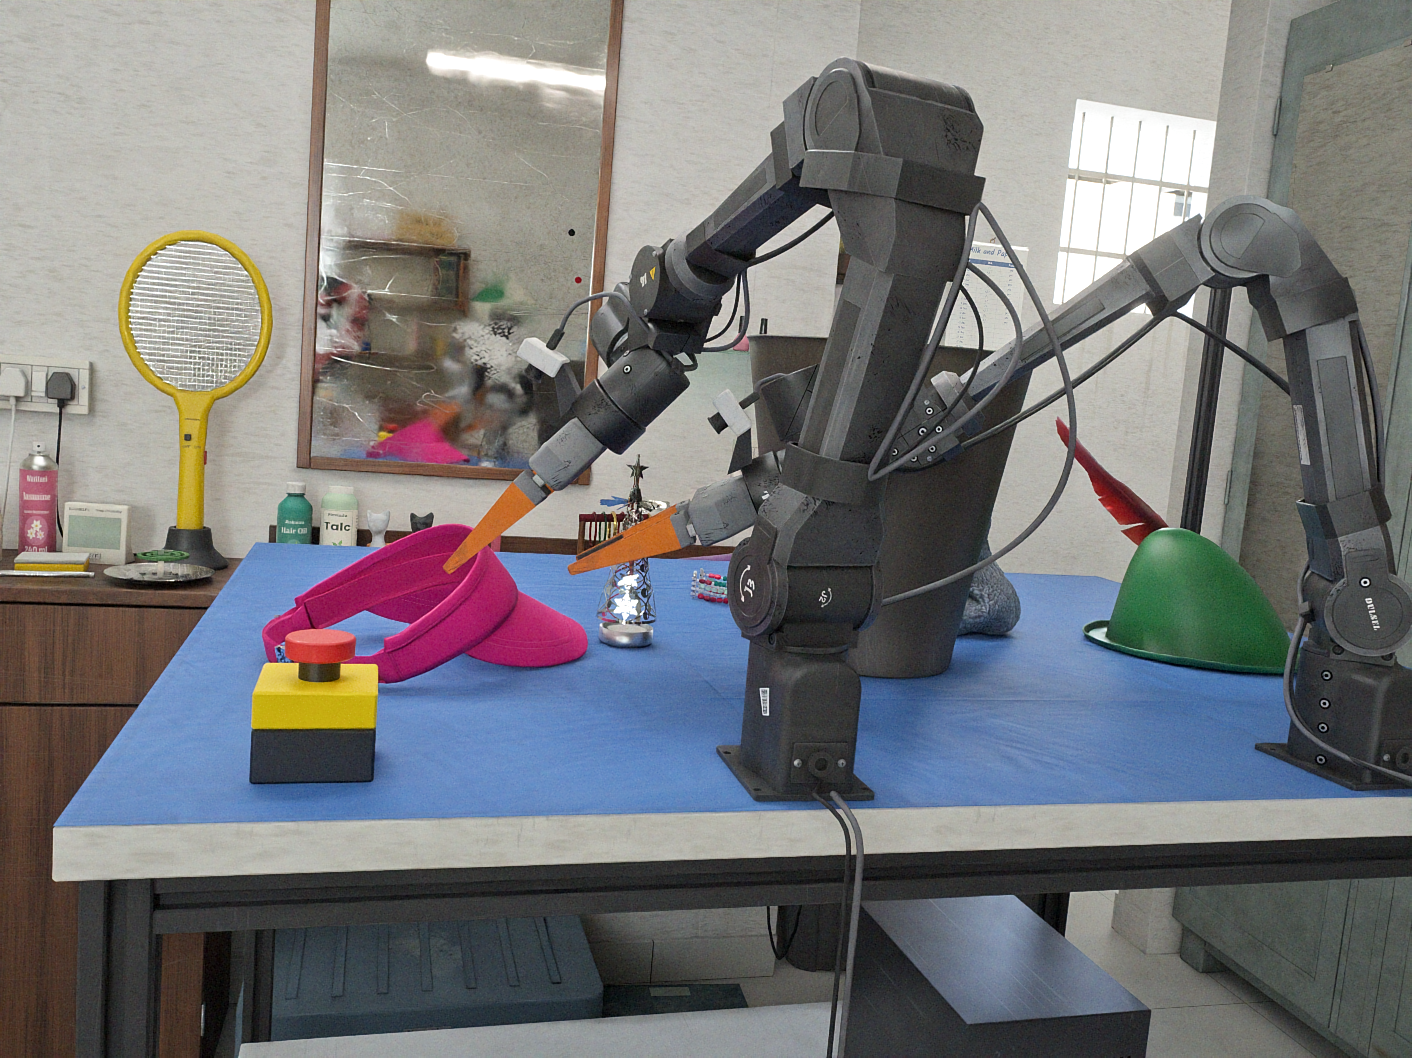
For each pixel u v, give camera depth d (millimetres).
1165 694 1059
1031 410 940
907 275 638
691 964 2242
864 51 3250
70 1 1789
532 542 2057
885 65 3270
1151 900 2506
